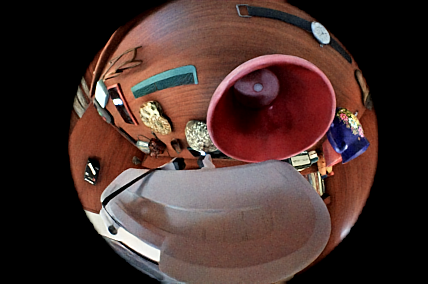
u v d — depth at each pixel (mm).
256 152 102
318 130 51
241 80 98
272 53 60
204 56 75
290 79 58
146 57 55
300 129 76
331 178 193
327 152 163
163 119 156
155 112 138
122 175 56
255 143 107
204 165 99
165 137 246
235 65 86
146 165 390
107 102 89
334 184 159
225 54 73
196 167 366
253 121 123
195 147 202
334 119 84
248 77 92
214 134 63
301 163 230
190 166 371
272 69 72
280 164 53
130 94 103
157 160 404
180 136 235
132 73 67
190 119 178
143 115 142
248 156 98
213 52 71
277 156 94
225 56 75
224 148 80
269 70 78
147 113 138
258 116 127
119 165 232
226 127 86
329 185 193
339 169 150
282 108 102
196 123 166
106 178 129
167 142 272
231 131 94
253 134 113
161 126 176
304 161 229
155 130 190
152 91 111
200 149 197
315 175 277
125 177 54
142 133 234
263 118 123
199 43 58
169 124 171
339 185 122
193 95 129
